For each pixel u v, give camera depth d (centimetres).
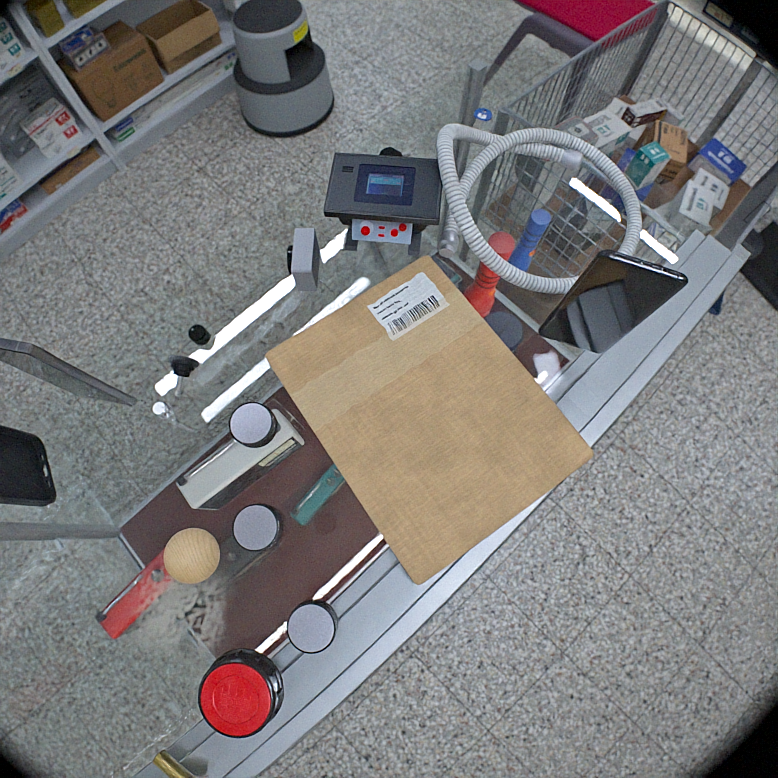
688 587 123.4
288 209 168.0
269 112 167.1
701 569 124.6
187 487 59.9
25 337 157.1
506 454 43.8
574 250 95.3
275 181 172.3
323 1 206.9
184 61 164.0
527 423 44.6
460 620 124.4
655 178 96.2
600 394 46.4
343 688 39.2
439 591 41.5
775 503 128.8
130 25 155.2
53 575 131.7
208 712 34.4
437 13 200.6
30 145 156.1
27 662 123.7
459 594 126.5
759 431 135.9
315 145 176.9
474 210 103.5
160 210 170.8
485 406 45.3
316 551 88.3
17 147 152.8
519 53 190.1
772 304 148.0
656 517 130.0
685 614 121.1
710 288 49.5
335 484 84.7
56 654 124.5
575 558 127.8
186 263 162.9
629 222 50.3
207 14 154.4
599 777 109.0
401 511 42.6
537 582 126.4
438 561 41.1
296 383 46.8
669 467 134.2
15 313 160.4
